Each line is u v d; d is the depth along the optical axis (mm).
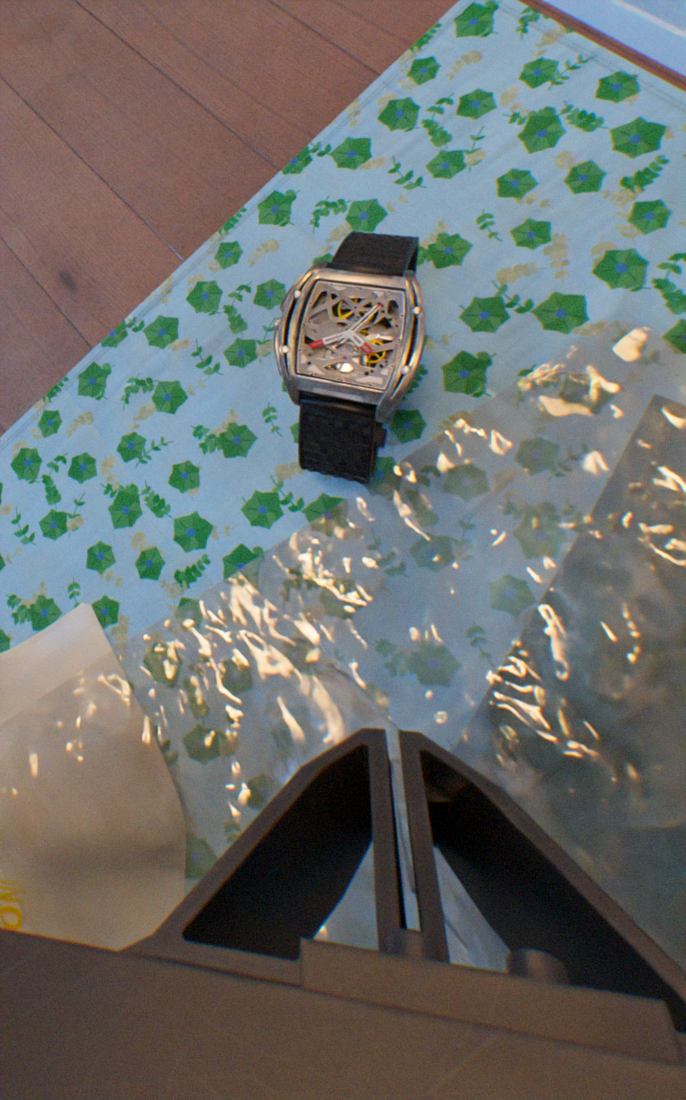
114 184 1266
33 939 61
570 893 85
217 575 306
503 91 312
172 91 1269
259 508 307
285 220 337
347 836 110
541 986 54
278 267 332
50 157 1341
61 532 341
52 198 1314
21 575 343
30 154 1363
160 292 353
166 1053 52
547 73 306
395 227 315
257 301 332
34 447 359
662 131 283
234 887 94
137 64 1316
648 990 78
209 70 1249
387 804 94
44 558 341
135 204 1238
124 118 1296
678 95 284
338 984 56
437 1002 54
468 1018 53
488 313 291
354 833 111
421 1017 51
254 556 302
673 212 274
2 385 1250
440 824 108
